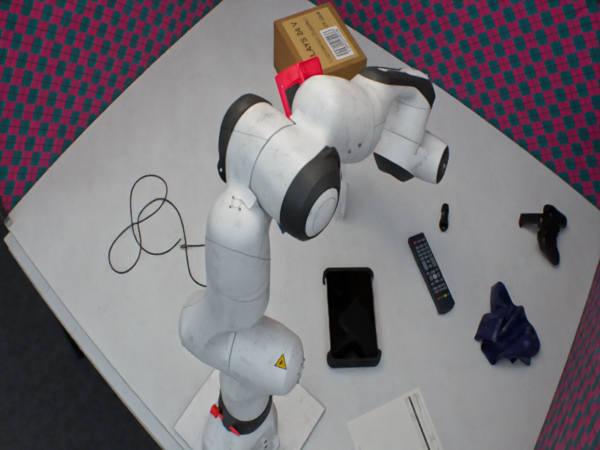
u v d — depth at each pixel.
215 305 0.893
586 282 1.551
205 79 1.858
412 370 1.401
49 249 1.511
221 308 0.885
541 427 1.335
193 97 1.815
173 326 1.425
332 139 0.833
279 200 0.780
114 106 1.785
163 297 1.463
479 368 1.410
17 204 1.580
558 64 1.524
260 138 0.795
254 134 0.801
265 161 0.786
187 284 1.485
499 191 1.694
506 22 1.575
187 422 1.296
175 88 1.832
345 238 1.581
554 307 1.506
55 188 1.615
